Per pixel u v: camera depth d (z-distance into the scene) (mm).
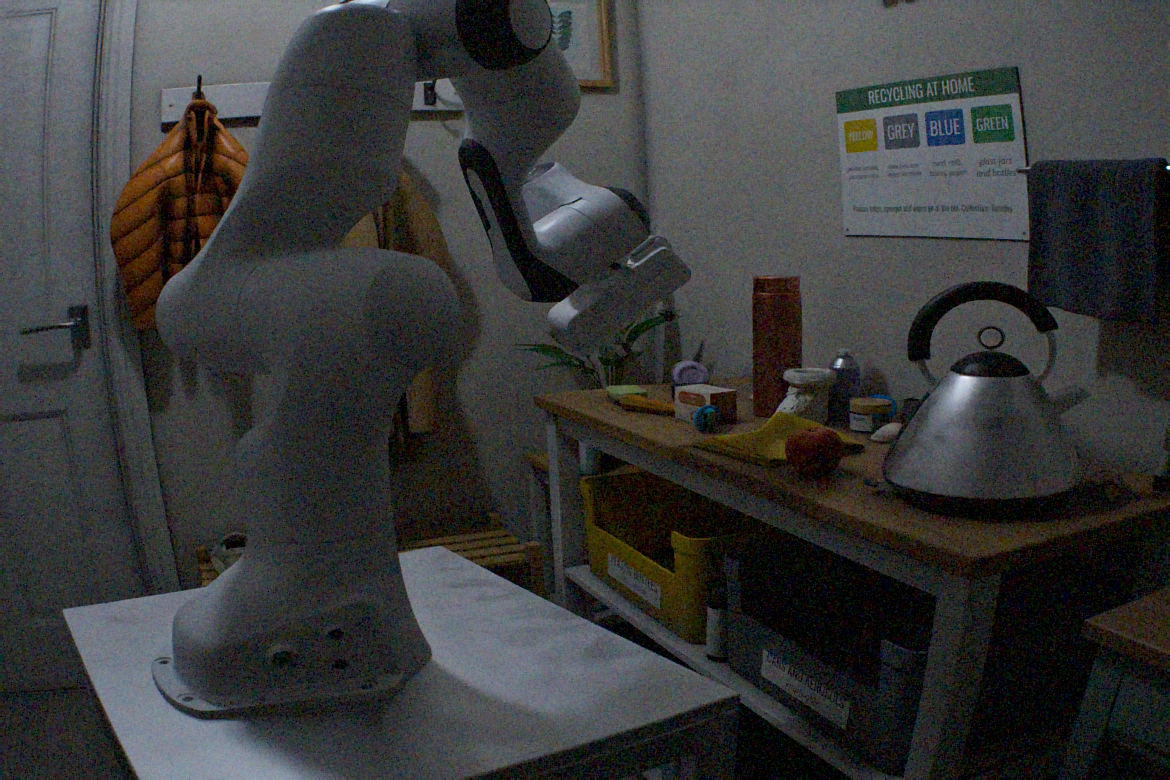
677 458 1368
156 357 1941
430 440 2193
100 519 2026
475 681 739
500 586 953
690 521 1915
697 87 1963
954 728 933
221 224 691
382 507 737
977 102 1262
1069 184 1054
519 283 1085
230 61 1845
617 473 2017
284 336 651
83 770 1691
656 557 1905
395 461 2043
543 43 770
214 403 2006
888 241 1524
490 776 599
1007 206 1262
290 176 667
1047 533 910
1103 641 784
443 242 2014
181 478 2014
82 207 1867
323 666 713
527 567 2036
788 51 1652
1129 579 1143
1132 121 1020
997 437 965
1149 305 986
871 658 1390
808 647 1449
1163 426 1075
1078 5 1033
